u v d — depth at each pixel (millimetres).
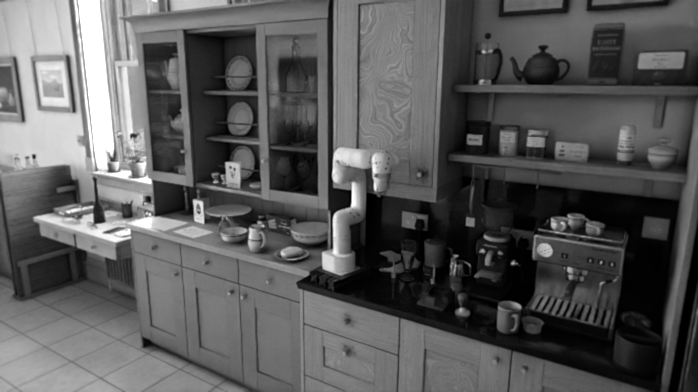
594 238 1709
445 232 2455
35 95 4393
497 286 2105
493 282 2111
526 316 1850
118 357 3236
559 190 2123
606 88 1768
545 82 1943
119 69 4086
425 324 1900
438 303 1985
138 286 3234
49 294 4184
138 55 3044
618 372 1539
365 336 2092
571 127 2069
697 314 1320
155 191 3269
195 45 2870
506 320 1754
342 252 2202
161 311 3155
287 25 2382
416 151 2108
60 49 4089
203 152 3021
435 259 2297
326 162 2406
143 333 3307
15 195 3929
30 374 3043
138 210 3603
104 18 3993
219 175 3021
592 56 1865
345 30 2189
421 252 2550
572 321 1760
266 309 2602
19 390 2887
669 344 1454
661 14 1830
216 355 2913
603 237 1778
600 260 1696
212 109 3039
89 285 4375
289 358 2586
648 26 1859
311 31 2313
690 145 1744
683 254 1394
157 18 2846
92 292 4229
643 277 2007
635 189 1982
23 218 4001
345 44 2202
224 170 3189
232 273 2698
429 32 1980
